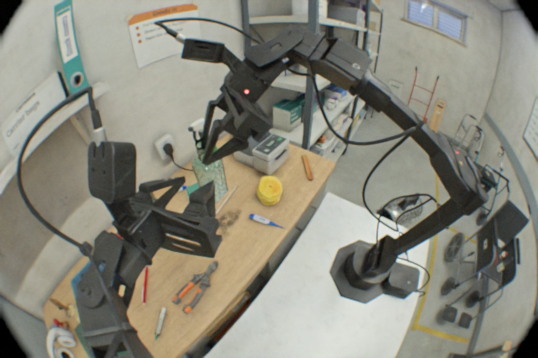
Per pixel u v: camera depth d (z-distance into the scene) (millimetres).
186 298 445
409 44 2075
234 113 212
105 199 108
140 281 465
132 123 572
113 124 506
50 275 323
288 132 1121
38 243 285
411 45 2062
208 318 408
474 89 1626
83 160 444
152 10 398
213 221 176
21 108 117
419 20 1733
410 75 2423
